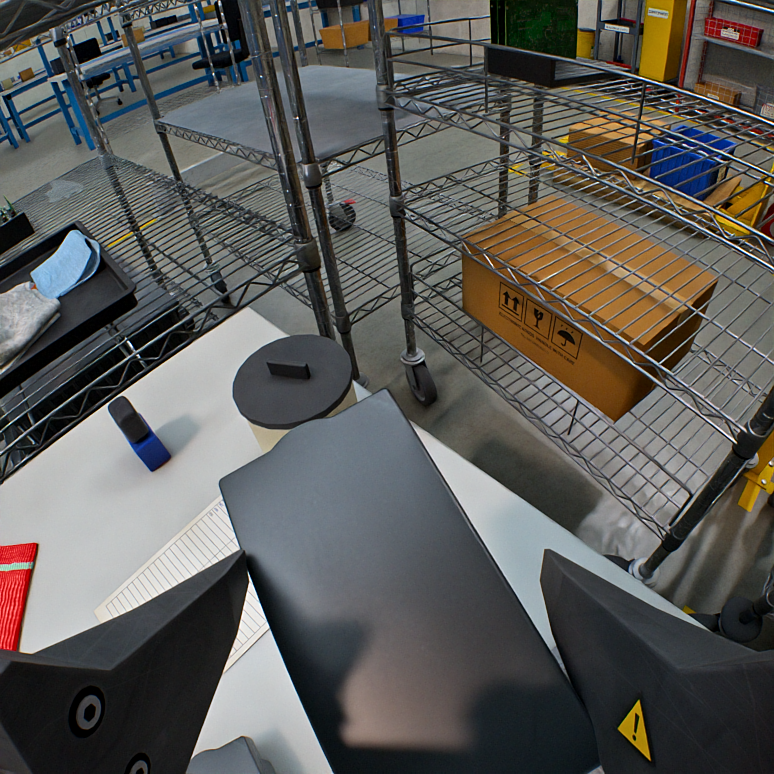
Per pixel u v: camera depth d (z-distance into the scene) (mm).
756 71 2685
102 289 651
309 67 1466
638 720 71
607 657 83
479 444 1258
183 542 330
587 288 821
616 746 77
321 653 105
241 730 245
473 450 1248
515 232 961
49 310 603
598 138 1946
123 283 614
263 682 264
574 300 802
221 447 386
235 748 219
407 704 96
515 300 933
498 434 1272
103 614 296
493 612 103
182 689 83
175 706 80
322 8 3686
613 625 82
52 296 657
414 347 1260
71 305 636
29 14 403
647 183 1938
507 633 100
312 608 111
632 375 774
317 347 324
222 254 2048
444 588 108
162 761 73
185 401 425
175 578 312
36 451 500
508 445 1246
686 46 2578
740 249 410
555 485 1153
